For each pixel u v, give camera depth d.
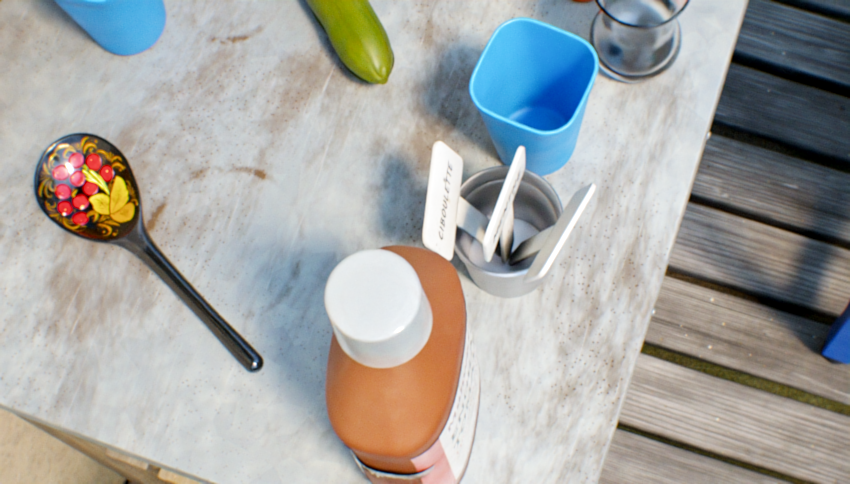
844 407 1.697
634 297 0.870
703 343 1.732
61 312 0.899
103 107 0.940
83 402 0.880
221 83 0.938
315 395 0.869
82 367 0.887
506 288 0.848
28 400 0.883
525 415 0.854
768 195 1.781
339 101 0.926
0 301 0.905
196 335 0.887
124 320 0.894
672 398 1.715
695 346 1.732
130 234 0.892
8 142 0.939
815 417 1.692
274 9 0.951
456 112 0.917
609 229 0.884
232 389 0.874
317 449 0.858
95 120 0.938
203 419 0.870
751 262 1.757
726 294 1.749
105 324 0.894
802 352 1.718
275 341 0.882
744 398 1.707
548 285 0.877
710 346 1.730
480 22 0.935
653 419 1.709
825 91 1.818
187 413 0.872
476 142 0.910
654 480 1.687
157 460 0.865
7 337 0.897
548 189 0.823
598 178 0.896
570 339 0.866
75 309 0.899
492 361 0.866
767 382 1.717
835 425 1.687
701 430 1.700
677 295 1.753
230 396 0.873
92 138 0.912
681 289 1.755
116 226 0.901
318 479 0.853
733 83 1.831
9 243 0.917
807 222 1.766
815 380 1.706
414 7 0.942
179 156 0.924
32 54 0.957
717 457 1.706
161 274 0.885
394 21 0.940
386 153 0.913
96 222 0.905
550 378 0.860
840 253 1.751
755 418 1.698
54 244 0.913
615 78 0.915
